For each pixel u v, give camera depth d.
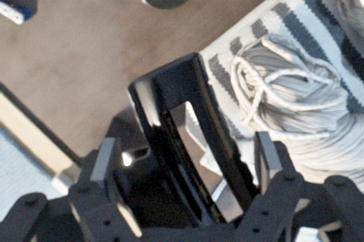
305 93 0.352
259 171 0.203
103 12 0.510
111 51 0.521
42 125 0.533
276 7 0.453
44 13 0.504
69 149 0.543
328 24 0.426
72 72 0.522
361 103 0.452
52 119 0.533
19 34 0.506
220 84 0.427
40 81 0.521
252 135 0.448
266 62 0.360
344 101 0.378
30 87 0.521
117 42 0.520
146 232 0.149
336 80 0.391
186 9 0.519
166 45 0.526
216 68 0.426
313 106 0.348
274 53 0.366
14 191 0.540
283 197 0.164
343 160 0.364
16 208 0.157
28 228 0.147
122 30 0.517
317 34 0.427
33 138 0.531
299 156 0.370
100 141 0.483
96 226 0.142
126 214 0.565
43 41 0.511
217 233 0.148
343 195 0.165
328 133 0.355
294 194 0.166
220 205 0.580
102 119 0.539
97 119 0.538
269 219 0.145
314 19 0.423
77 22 0.510
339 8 0.410
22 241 0.141
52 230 0.162
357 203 0.160
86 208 0.158
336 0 0.420
